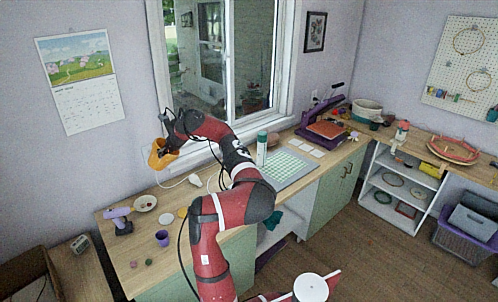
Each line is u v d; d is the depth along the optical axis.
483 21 1.527
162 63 1.170
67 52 0.879
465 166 1.619
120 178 1.279
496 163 1.625
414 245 2.014
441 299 1.592
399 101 2.238
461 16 1.612
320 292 0.517
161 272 0.963
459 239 1.995
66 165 1.057
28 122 0.884
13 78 0.795
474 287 1.654
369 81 2.411
